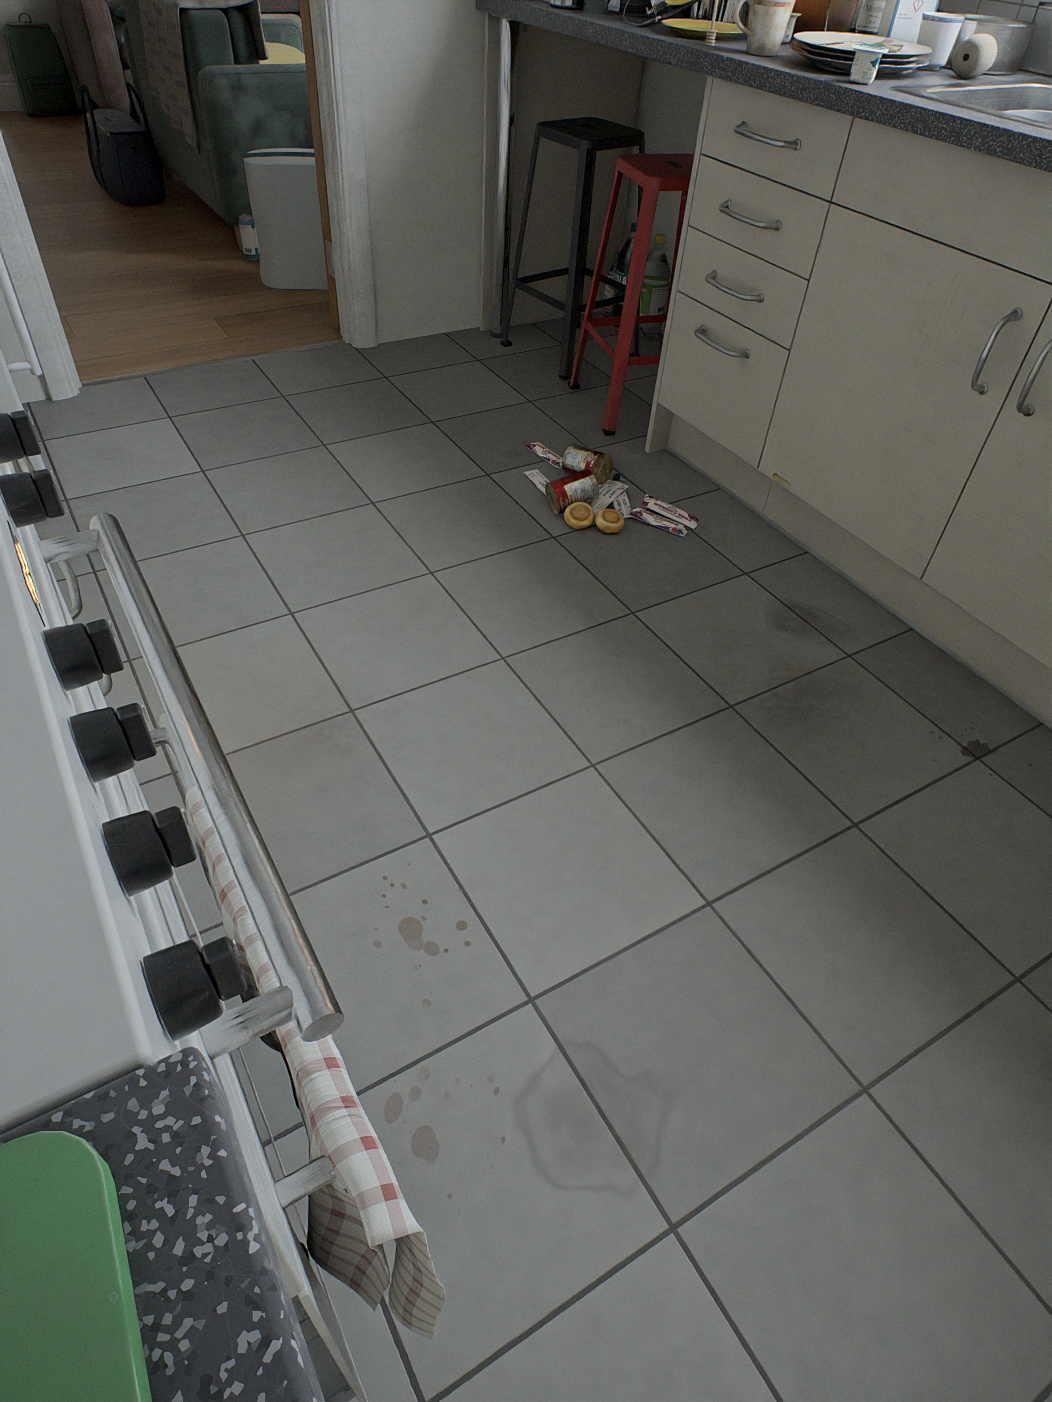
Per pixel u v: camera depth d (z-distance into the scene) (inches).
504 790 58.55
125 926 12.00
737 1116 43.85
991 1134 43.90
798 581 78.25
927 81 63.13
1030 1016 48.71
